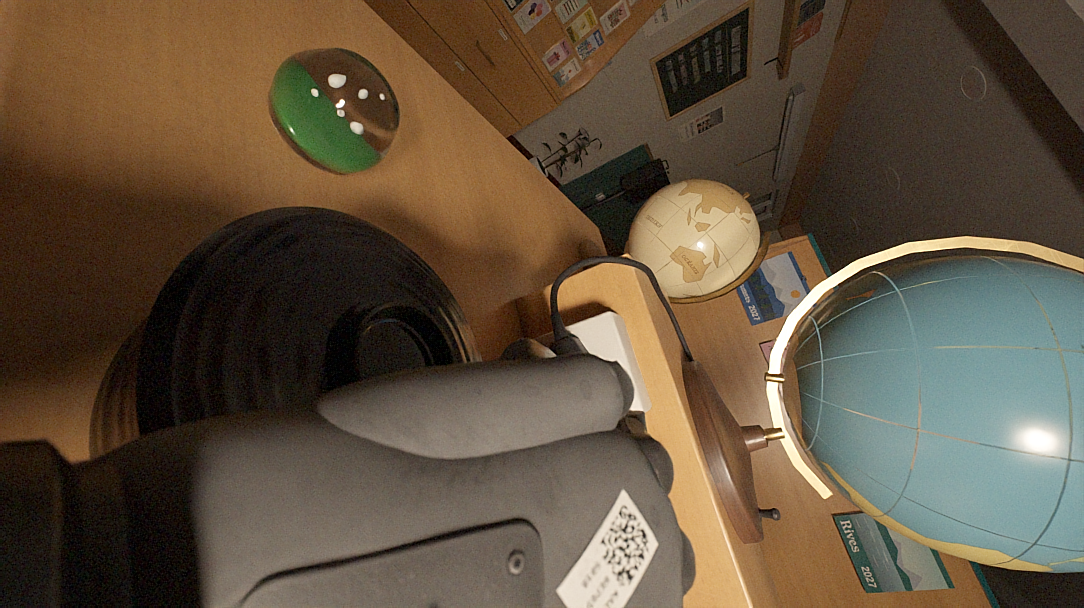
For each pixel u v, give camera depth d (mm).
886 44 3140
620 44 2201
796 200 6320
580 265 351
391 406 66
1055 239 2370
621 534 72
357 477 56
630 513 75
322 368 113
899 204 3851
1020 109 2263
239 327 100
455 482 63
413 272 166
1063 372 239
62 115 148
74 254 137
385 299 145
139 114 170
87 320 134
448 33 1756
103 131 157
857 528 1730
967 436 256
